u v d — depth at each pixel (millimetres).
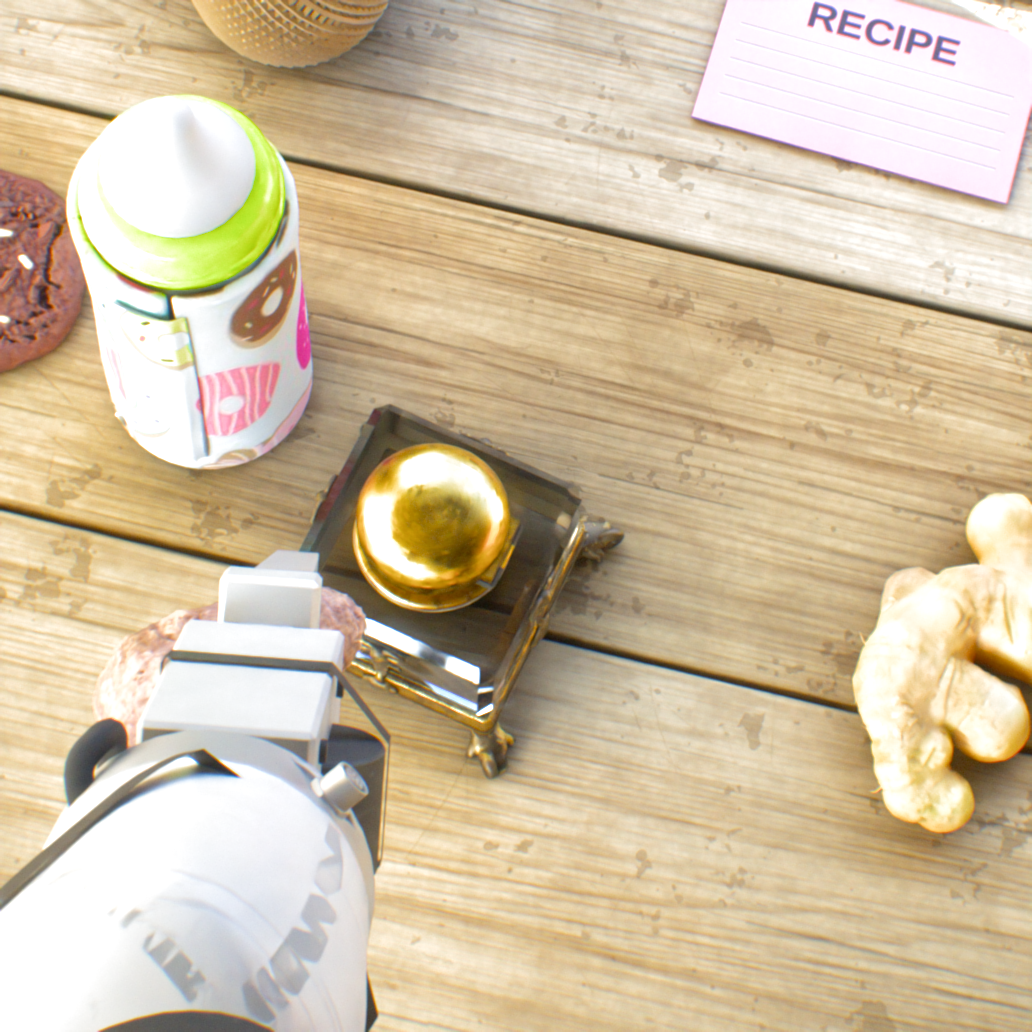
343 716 1020
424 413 1071
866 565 1055
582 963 989
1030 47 1147
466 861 1001
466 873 999
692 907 999
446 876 999
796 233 1110
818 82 1135
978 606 1013
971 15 1155
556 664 1033
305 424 1067
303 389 1048
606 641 1038
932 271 1106
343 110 1122
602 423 1073
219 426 1018
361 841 665
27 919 586
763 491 1065
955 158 1124
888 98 1134
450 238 1102
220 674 724
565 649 1035
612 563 1050
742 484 1066
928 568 1056
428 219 1104
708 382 1082
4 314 1067
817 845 1010
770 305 1097
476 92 1128
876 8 1150
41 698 1017
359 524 963
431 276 1095
